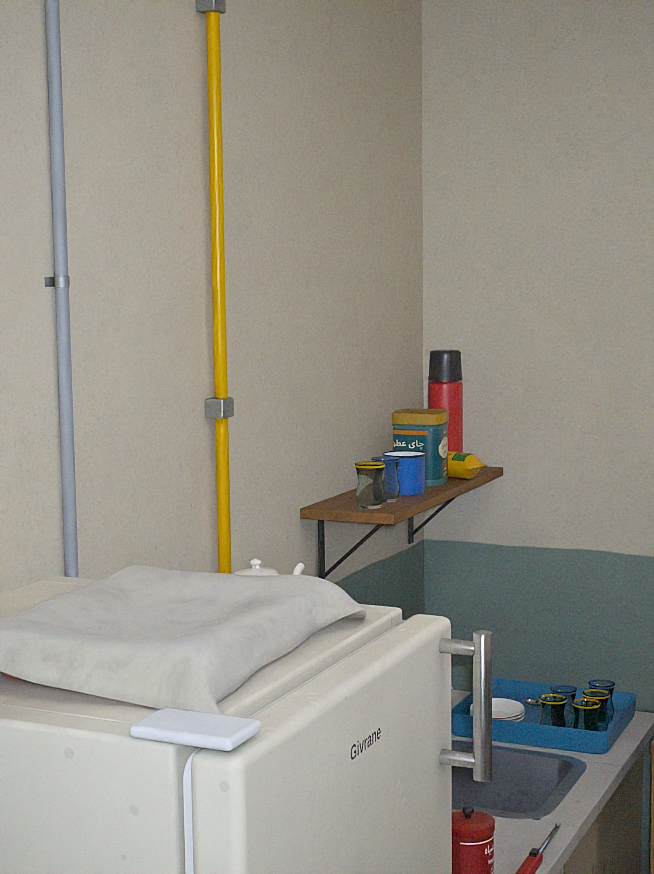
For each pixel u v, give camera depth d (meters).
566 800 2.604
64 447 1.953
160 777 1.224
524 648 3.223
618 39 2.986
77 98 1.973
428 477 2.904
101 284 2.043
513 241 3.129
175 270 2.230
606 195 3.033
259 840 1.230
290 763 1.281
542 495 3.166
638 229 3.013
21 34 1.853
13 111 1.844
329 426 2.787
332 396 2.795
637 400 3.054
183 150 2.239
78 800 1.264
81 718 1.291
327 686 1.395
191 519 2.305
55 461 1.957
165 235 2.199
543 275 3.109
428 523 3.287
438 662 1.633
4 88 1.825
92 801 1.257
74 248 1.979
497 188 3.131
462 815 2.274
